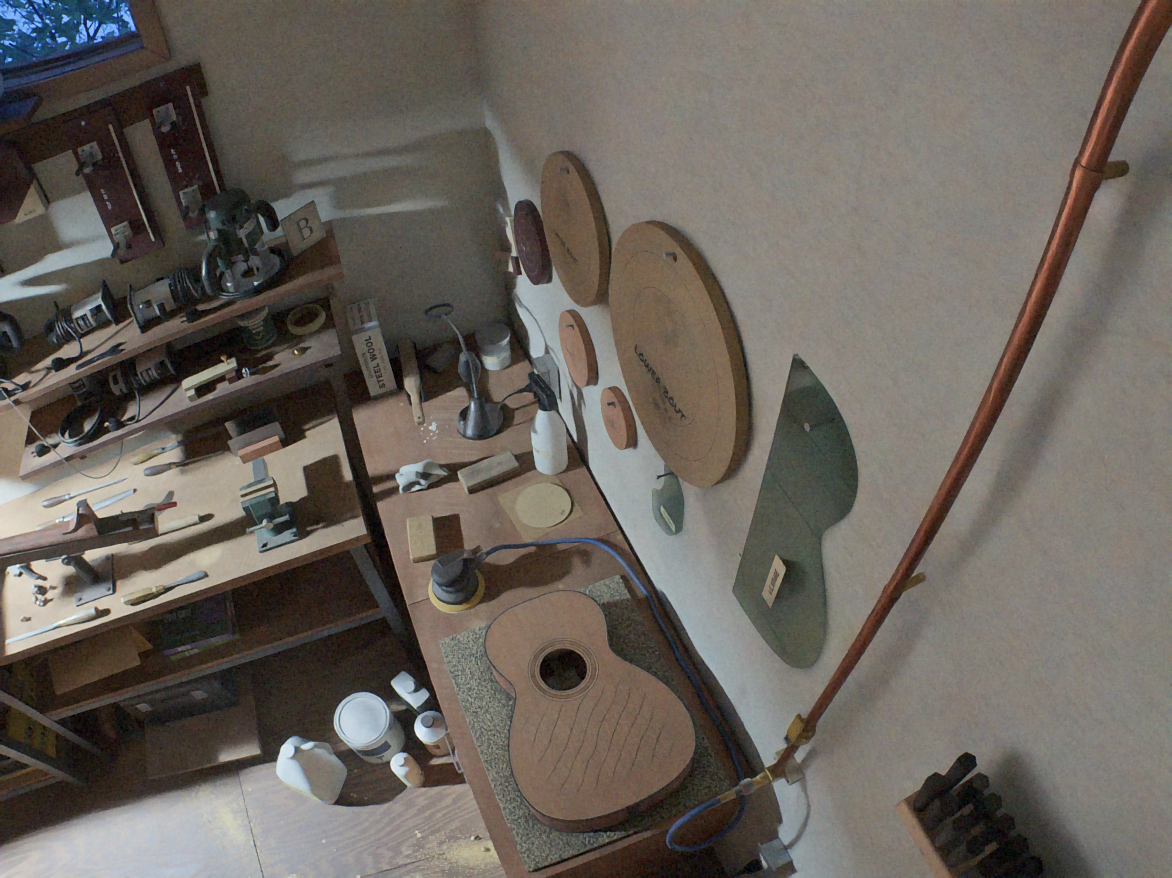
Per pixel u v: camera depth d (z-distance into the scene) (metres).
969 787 0.563
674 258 0.919
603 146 1.055
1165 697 0.390
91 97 1.204
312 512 1.728
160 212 1.473
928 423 0.584
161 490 1.779
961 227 0.473
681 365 0.991
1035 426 0.465
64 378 1.380
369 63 1.459
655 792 1.190
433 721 1.991
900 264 0.553
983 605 0.574
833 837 1.037
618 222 1.104
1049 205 0.388
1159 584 0.381
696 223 0.867
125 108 1.243
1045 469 0.466
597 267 1.186
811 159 0.612
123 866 1.786
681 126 0.812
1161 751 0.401
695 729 1.267
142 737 2.071
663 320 1.003
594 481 1.806
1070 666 0.479
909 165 0.499
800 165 0.631
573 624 1.425
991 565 0.552
